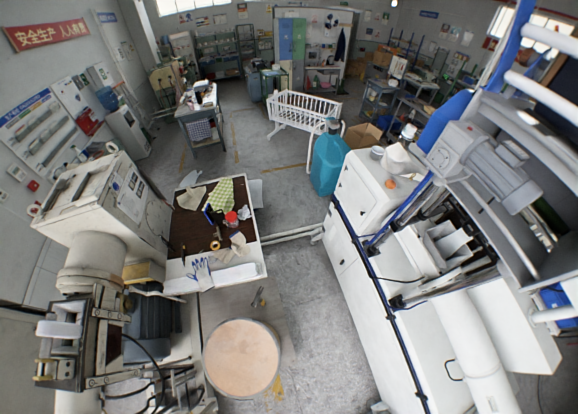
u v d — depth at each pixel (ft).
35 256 2.684
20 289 2.130
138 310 3.331
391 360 2.646
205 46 14.108
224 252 3.434
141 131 8.968
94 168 2.541
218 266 3.346
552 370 0.728
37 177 3.609
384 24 15.249
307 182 7.758
